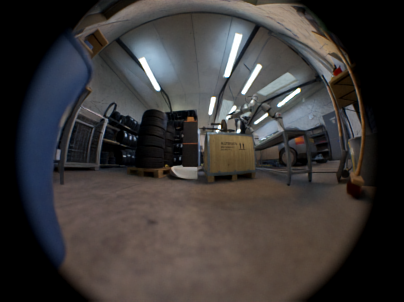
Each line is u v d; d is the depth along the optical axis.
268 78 1.808
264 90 2.925
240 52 1.092
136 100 2.513
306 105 1.204
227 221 0.225
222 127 2.174
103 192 0.274
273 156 1.475
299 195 0.199
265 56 0.859
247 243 0.106
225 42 0.852
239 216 0.241
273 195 0.327
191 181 0.978
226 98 4.806
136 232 0.131
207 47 1.127
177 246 0.120
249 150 0.971
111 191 0.330
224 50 1.166
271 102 3.508
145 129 1.120
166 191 0.570
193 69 2.263
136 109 2.678
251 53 0.984
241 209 0.290
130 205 0.267
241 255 0.076
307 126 1.455
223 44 0.938
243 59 1.353
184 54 1.416
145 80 2.421
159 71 2.094
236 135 1.003
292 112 2.145
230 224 0.205
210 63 1.874
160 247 0.106
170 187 0.687
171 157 1.921
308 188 0.200
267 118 4.341
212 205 0.372
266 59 0.953
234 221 0.217
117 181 0.566
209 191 0.604
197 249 0.114
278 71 1.163
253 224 0.172
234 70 2.066
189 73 2.526
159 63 1.643
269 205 0.249
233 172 0.936
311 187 0.188
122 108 1.879
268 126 4.400
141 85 2.486
